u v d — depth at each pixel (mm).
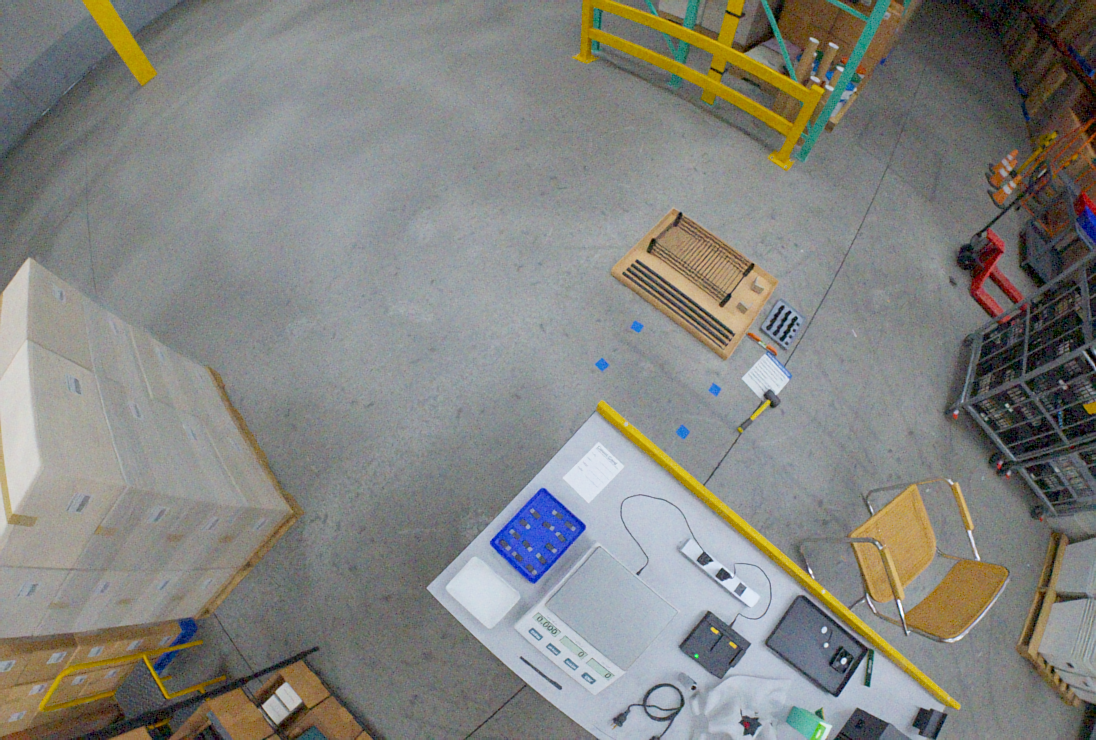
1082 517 1382
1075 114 2721
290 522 1904
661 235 2586
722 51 2528
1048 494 1579
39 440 612
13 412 623
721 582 1006
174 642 1485
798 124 2545
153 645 1334
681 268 2427
